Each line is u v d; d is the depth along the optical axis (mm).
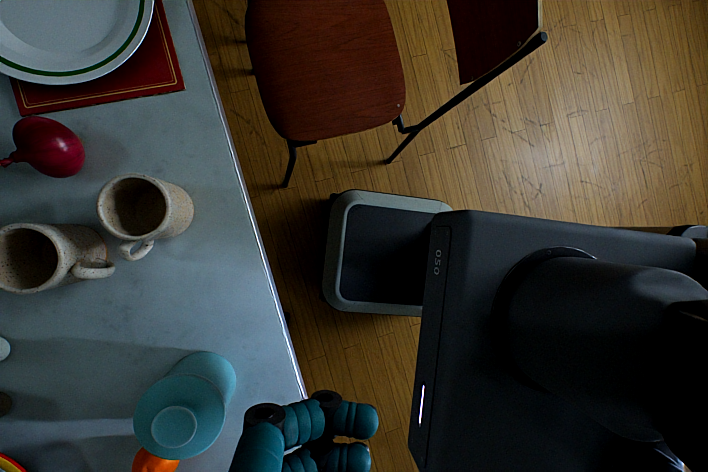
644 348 201
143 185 425
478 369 297
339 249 1000
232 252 474
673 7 1481
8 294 428
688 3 1495
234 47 1167
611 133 1440
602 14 1419
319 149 1226
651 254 327
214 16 1153
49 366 438
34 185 430
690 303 188
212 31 1153
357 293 1009
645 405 199
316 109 779
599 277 233
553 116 1390
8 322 429
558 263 280
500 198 1356
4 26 411
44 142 371
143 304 456
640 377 202
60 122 434
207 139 465
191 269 466
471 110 1326
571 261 275
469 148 1328
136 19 425
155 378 461
